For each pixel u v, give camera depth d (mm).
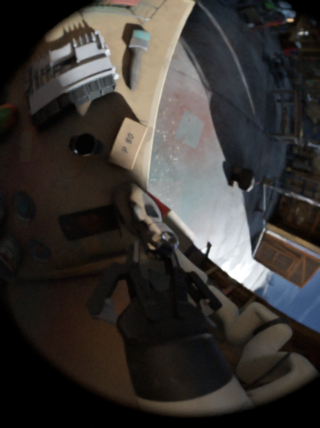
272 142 2846
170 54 212
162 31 150
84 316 154
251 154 2260
